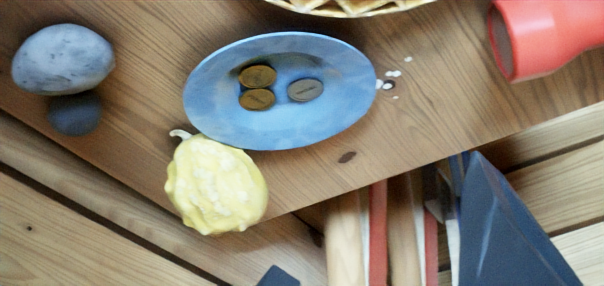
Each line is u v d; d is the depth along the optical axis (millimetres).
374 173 585
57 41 393
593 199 1209
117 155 523
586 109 1284
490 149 1342
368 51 456
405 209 918
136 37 422
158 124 497
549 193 1251
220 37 431
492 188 142
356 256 718
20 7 391
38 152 509
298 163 559
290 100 483
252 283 723
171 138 513
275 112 488
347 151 553
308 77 462
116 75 449
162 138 512
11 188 474
